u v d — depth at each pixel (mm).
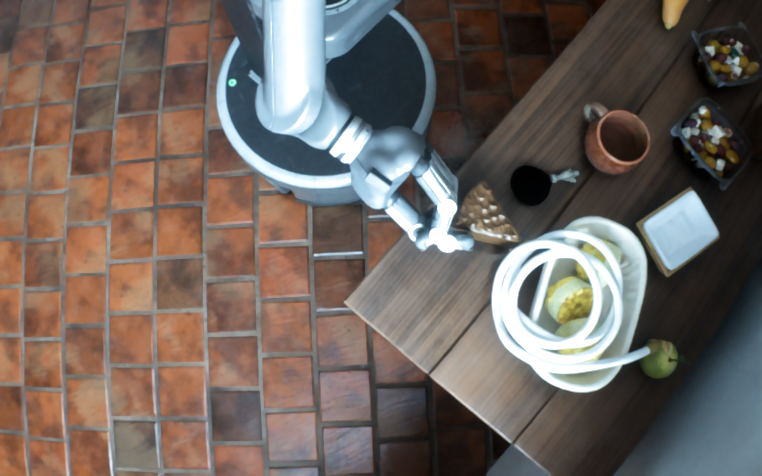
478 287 834
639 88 893
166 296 1622
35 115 1721
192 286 1628
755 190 866
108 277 1633
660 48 907
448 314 827
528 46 1770
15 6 1793
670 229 828
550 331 816
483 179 800
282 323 1614
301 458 1549
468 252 842
